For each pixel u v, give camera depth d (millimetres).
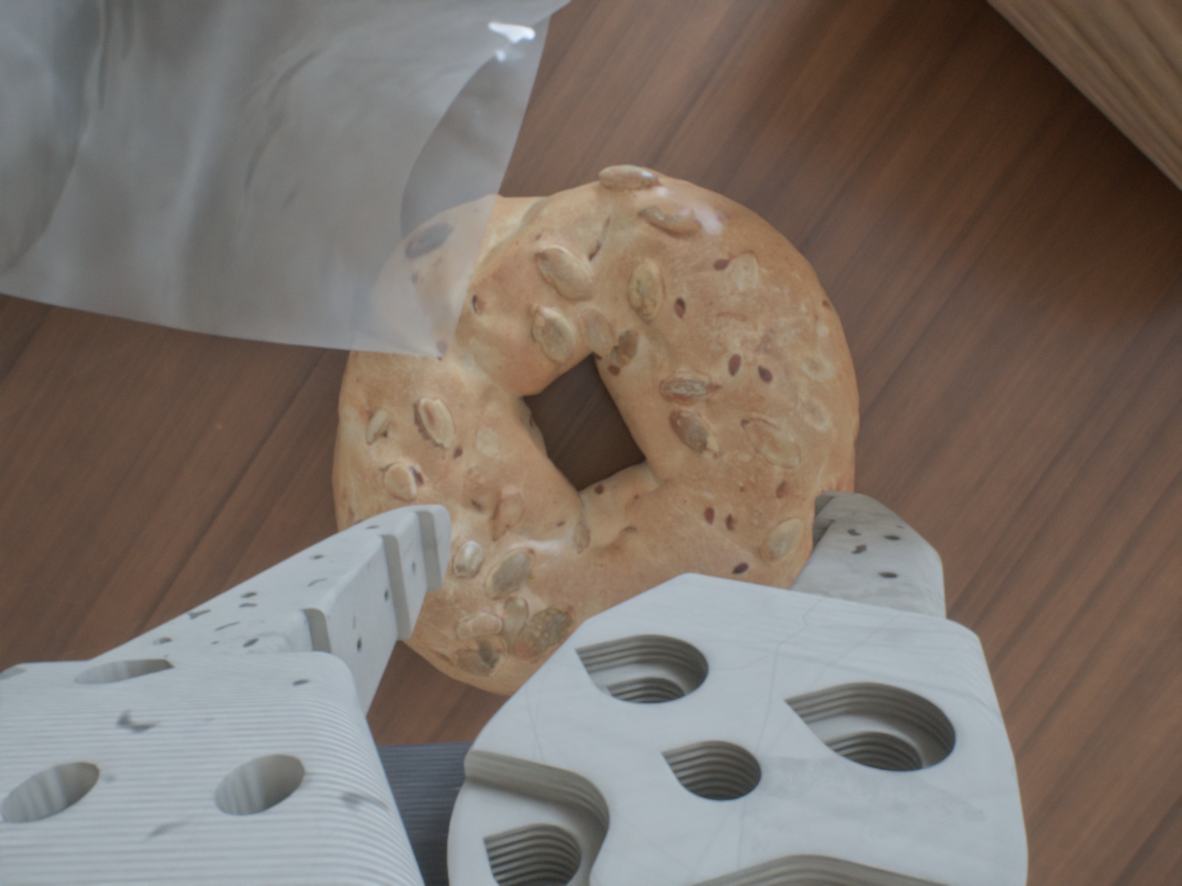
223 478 145
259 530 147
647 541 131
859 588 72
